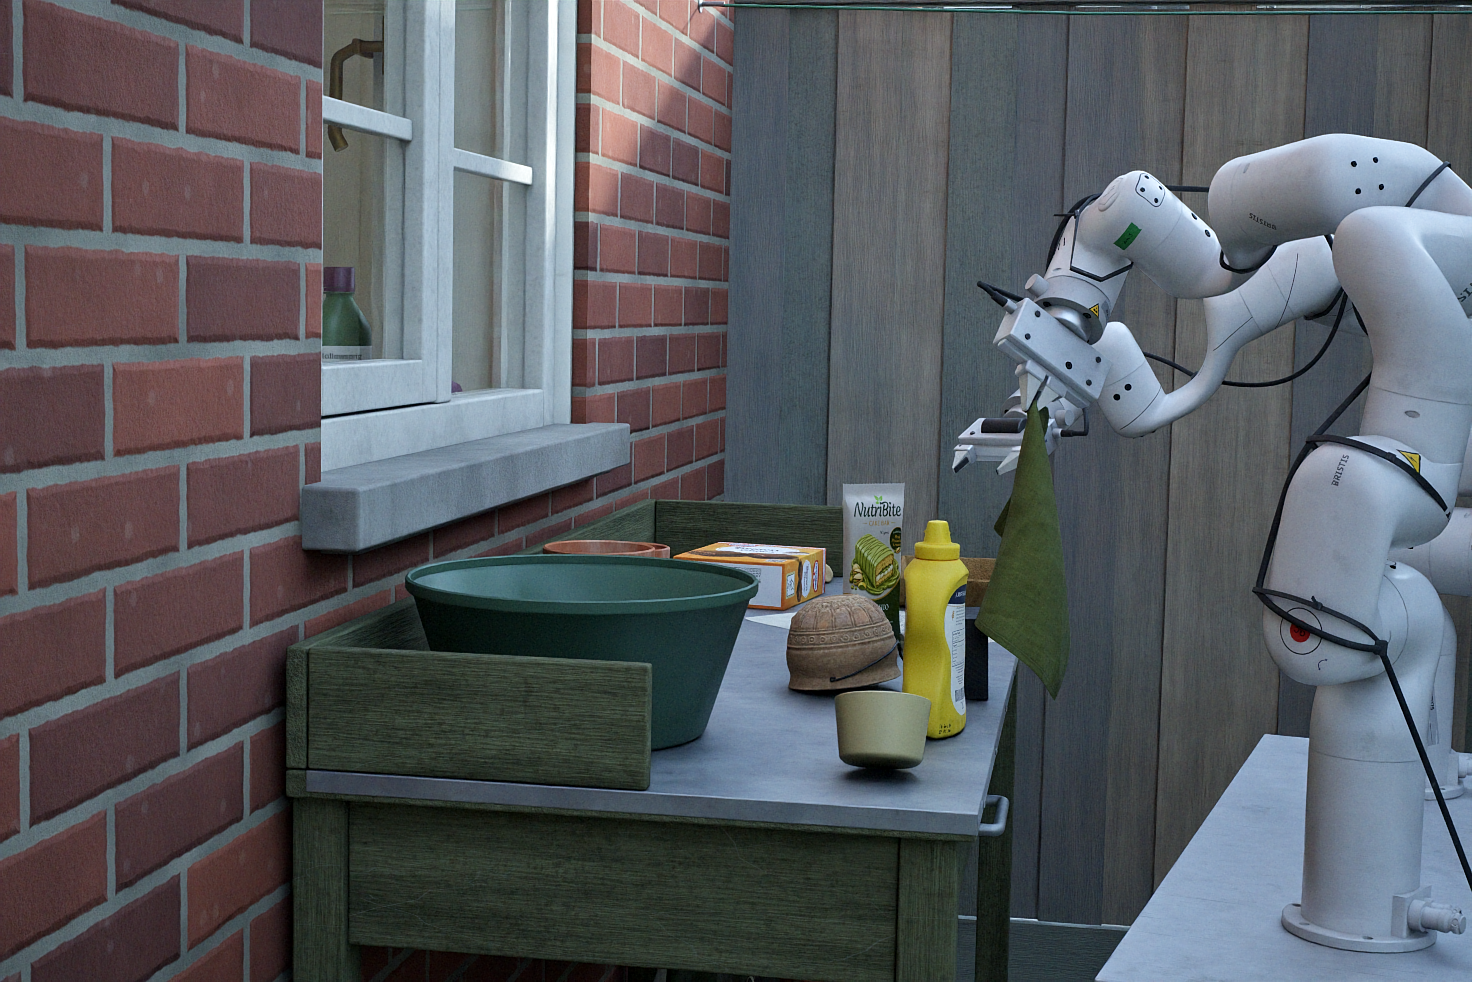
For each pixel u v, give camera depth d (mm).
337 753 1644
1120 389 2421
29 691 1273
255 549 1609
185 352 1473
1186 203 3506
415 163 2101
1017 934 3658
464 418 2262
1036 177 3555
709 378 3472
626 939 1639
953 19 3548
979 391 3594
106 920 1385
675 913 1630
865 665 1998
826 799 1589
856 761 1668
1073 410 2457
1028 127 3550
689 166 3238
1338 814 1683
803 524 2896
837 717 1674
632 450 2912
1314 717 1711
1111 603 3584
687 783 1632
